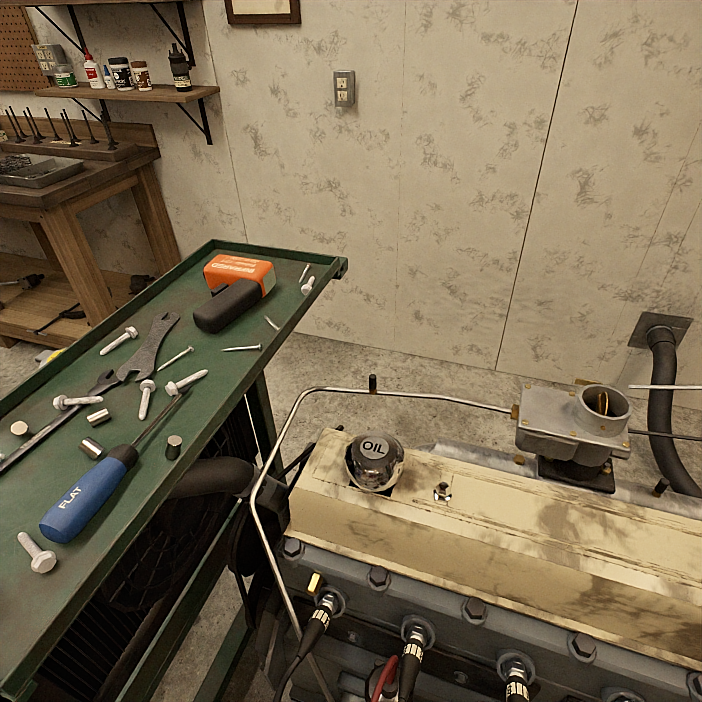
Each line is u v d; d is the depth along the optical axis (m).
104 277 2.506
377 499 0.507
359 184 1.780
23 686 0.307
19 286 2.454
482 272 1.835
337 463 0.544
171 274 0.721
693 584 0.426
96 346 0.599
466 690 0.624
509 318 1.923
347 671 0.670
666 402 1.575
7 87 2.019
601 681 0.486
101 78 1.742
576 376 1.988
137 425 0.488
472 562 0.487
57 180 1.631
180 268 0.739
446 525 0.483
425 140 1.601
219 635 1.283
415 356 2.216
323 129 1.696
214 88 1.700
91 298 1.857
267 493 0.639
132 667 0.846
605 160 1.459
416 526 0.491
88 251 1.798
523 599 0.495
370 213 1.840
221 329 0.622
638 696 0.470
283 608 0.673
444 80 1.471
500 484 0.515
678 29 1.220
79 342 0.582
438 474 0.528
